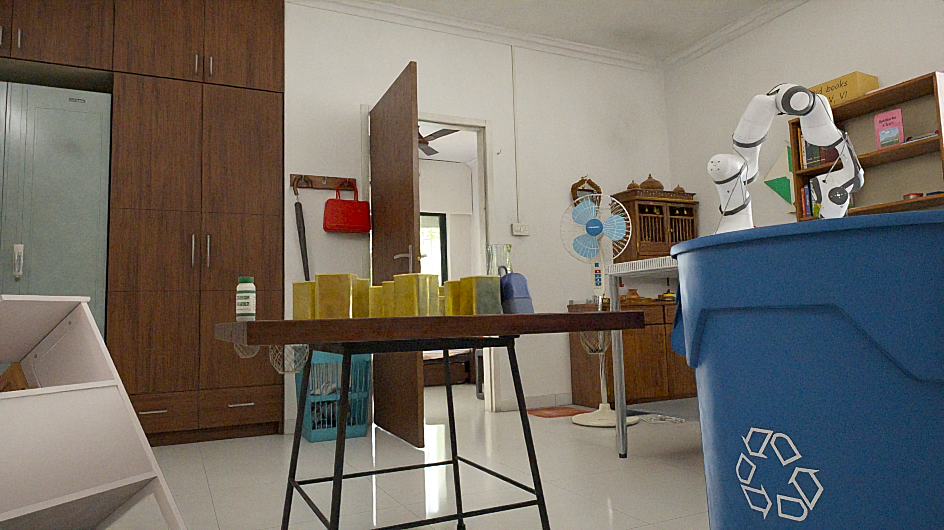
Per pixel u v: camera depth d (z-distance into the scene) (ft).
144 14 11.749
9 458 4.186
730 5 14.314
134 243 11.294
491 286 4.842
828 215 8.061
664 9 14.410
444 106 14.435
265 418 11.979
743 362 3.353
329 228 12.611
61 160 10.979
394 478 8.476
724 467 3.526
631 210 15.532
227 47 12.358
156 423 11.162
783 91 7.659
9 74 11.449
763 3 14.267
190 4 12.131
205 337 11.657
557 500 7.236
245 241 12.141
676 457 9.217
